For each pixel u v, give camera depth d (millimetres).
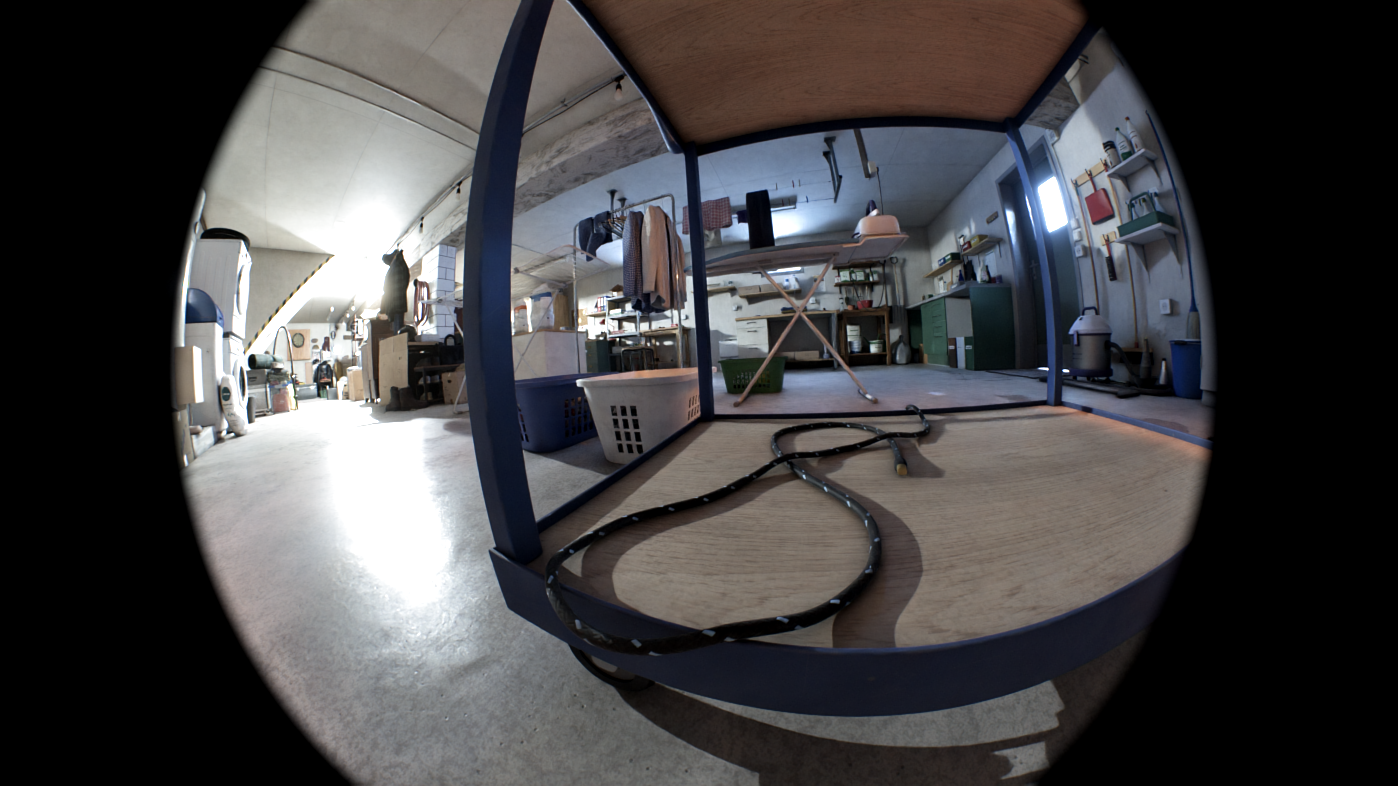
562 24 1042
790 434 457
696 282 588
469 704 143
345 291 3840
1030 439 252
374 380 2758
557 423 1003
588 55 1320
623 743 143
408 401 2167
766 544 188
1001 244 2179
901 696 75
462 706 138
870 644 93
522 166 2237
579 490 680
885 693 78
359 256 2874
